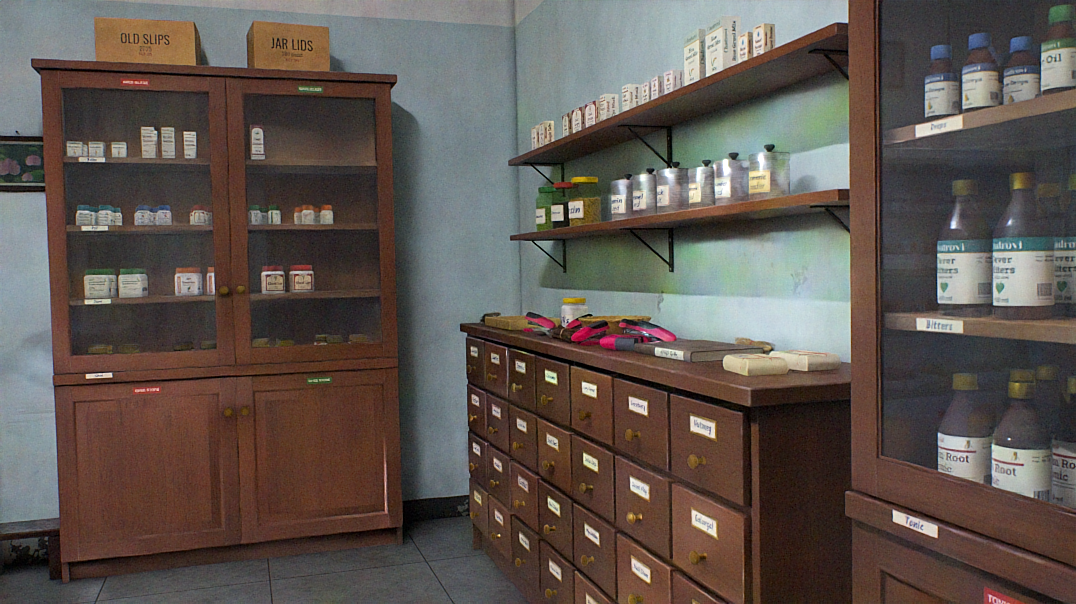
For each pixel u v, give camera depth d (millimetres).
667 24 2815
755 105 2356
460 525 4172
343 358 3775
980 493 1200
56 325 3442
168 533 3594
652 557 2088
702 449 1840
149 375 3536
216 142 3596
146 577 3545
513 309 4373
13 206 3705
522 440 3031
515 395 3092
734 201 2221
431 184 4231
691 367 1987
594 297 3469
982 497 1197
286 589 3377
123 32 3521
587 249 3522
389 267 3822
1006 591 1164
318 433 3755
